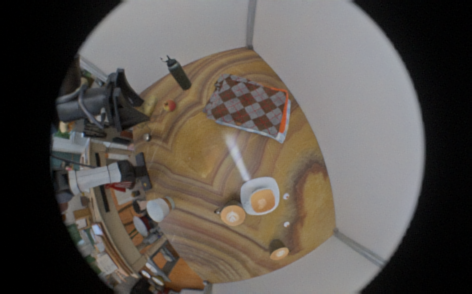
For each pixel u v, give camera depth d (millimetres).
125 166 235
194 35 281
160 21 130
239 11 206
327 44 120
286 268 274
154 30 153
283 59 318
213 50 420
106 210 300
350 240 181
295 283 162
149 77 370
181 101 399
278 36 244
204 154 369
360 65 77
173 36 234
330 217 325
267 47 345
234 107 364
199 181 356
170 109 356
